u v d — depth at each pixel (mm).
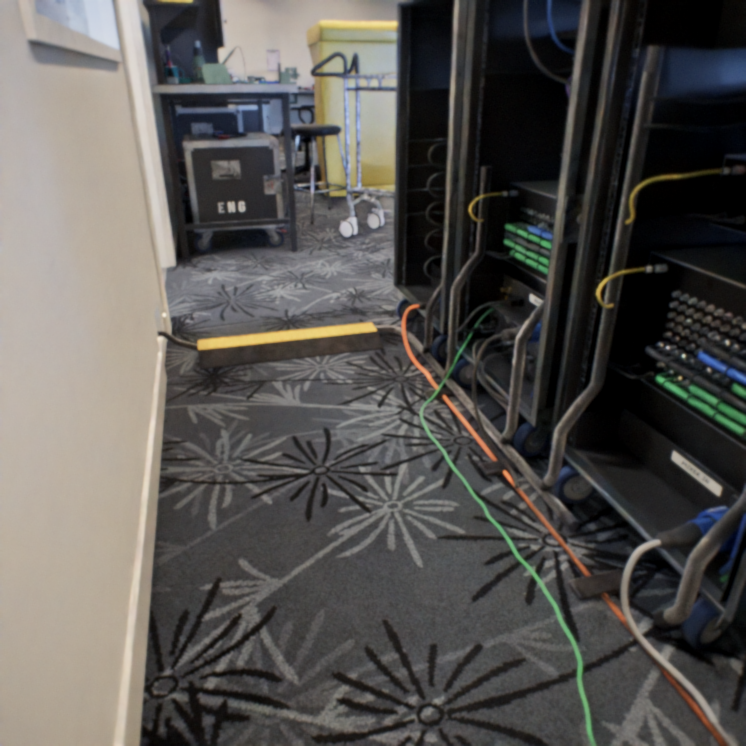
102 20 1769
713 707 964
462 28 1647
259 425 1757
